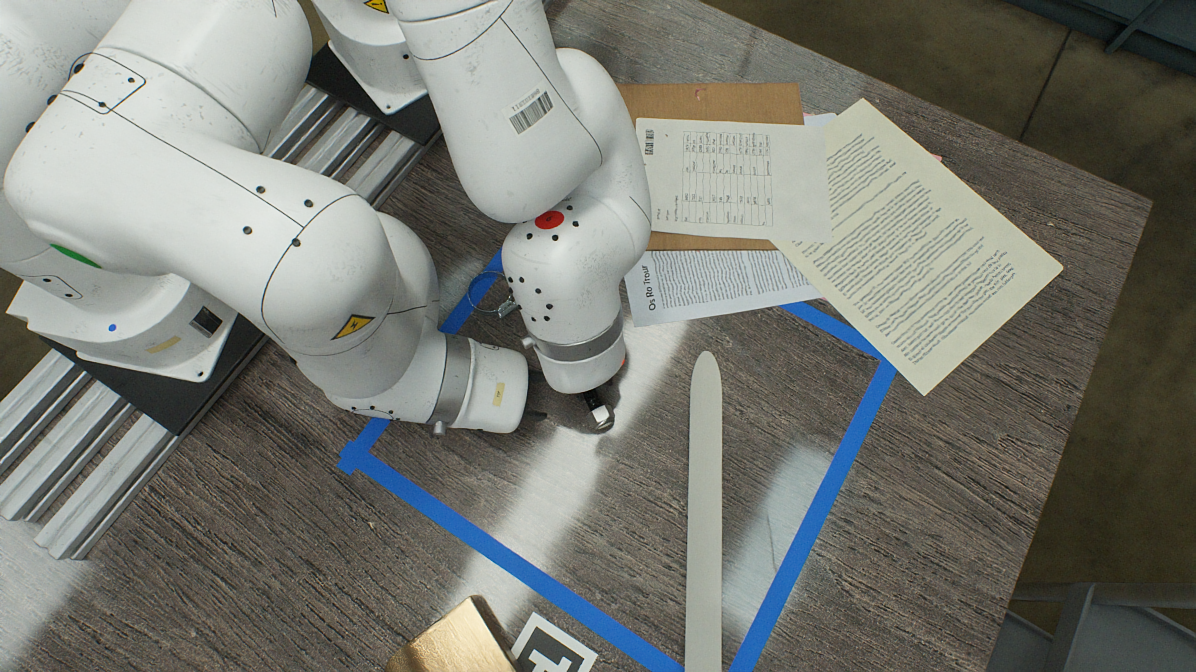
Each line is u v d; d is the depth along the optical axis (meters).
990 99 1.722
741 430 0.607
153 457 0.590
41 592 0.561
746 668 0.536
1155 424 1.407
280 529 0.578
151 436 0.579
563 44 0.776
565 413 0.614
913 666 0.535
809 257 0.667
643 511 0.581
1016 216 0.687
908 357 0.631
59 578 0.565
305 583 0.562
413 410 0.507
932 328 0.641
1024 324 0.643
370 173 0.682
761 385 0.623
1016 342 0.636
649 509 0.582
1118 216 0.686
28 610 0.556
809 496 0.585
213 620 0.552
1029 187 0.700
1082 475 1.369
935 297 0.653
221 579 0.564
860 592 0.556
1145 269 1.540
